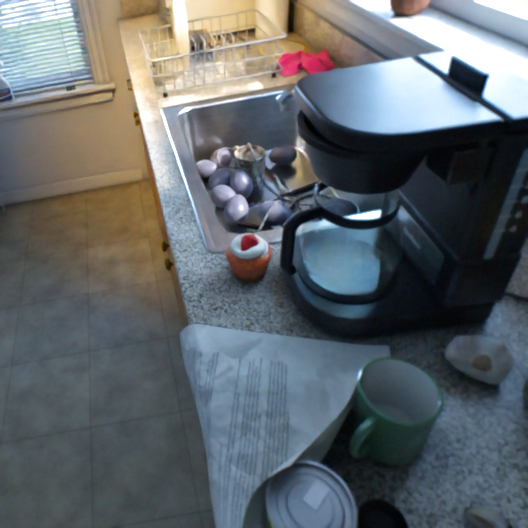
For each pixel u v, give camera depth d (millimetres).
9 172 2631
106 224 2457
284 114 1380
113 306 2002
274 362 666
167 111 1347
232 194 1215
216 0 1700
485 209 543
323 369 642
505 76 550
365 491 526
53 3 2181
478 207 546
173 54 1645
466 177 518
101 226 2450
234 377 653
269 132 1406
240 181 1233
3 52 2272
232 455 574
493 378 583
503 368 577
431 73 583
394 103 538
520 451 534
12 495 1453
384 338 673
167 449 1494
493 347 584
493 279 611
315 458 514
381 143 494
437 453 545
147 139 1239
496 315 676
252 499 456
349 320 656
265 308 746
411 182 677
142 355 1786
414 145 490
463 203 567
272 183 1306
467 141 491
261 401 620
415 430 488
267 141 1421
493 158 508
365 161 532
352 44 1312
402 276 701
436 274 647
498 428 557
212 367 671
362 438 493
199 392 663
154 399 1636
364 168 541
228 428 600
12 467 1522
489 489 510
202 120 1366
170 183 1062
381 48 1211
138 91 1496
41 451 1549
